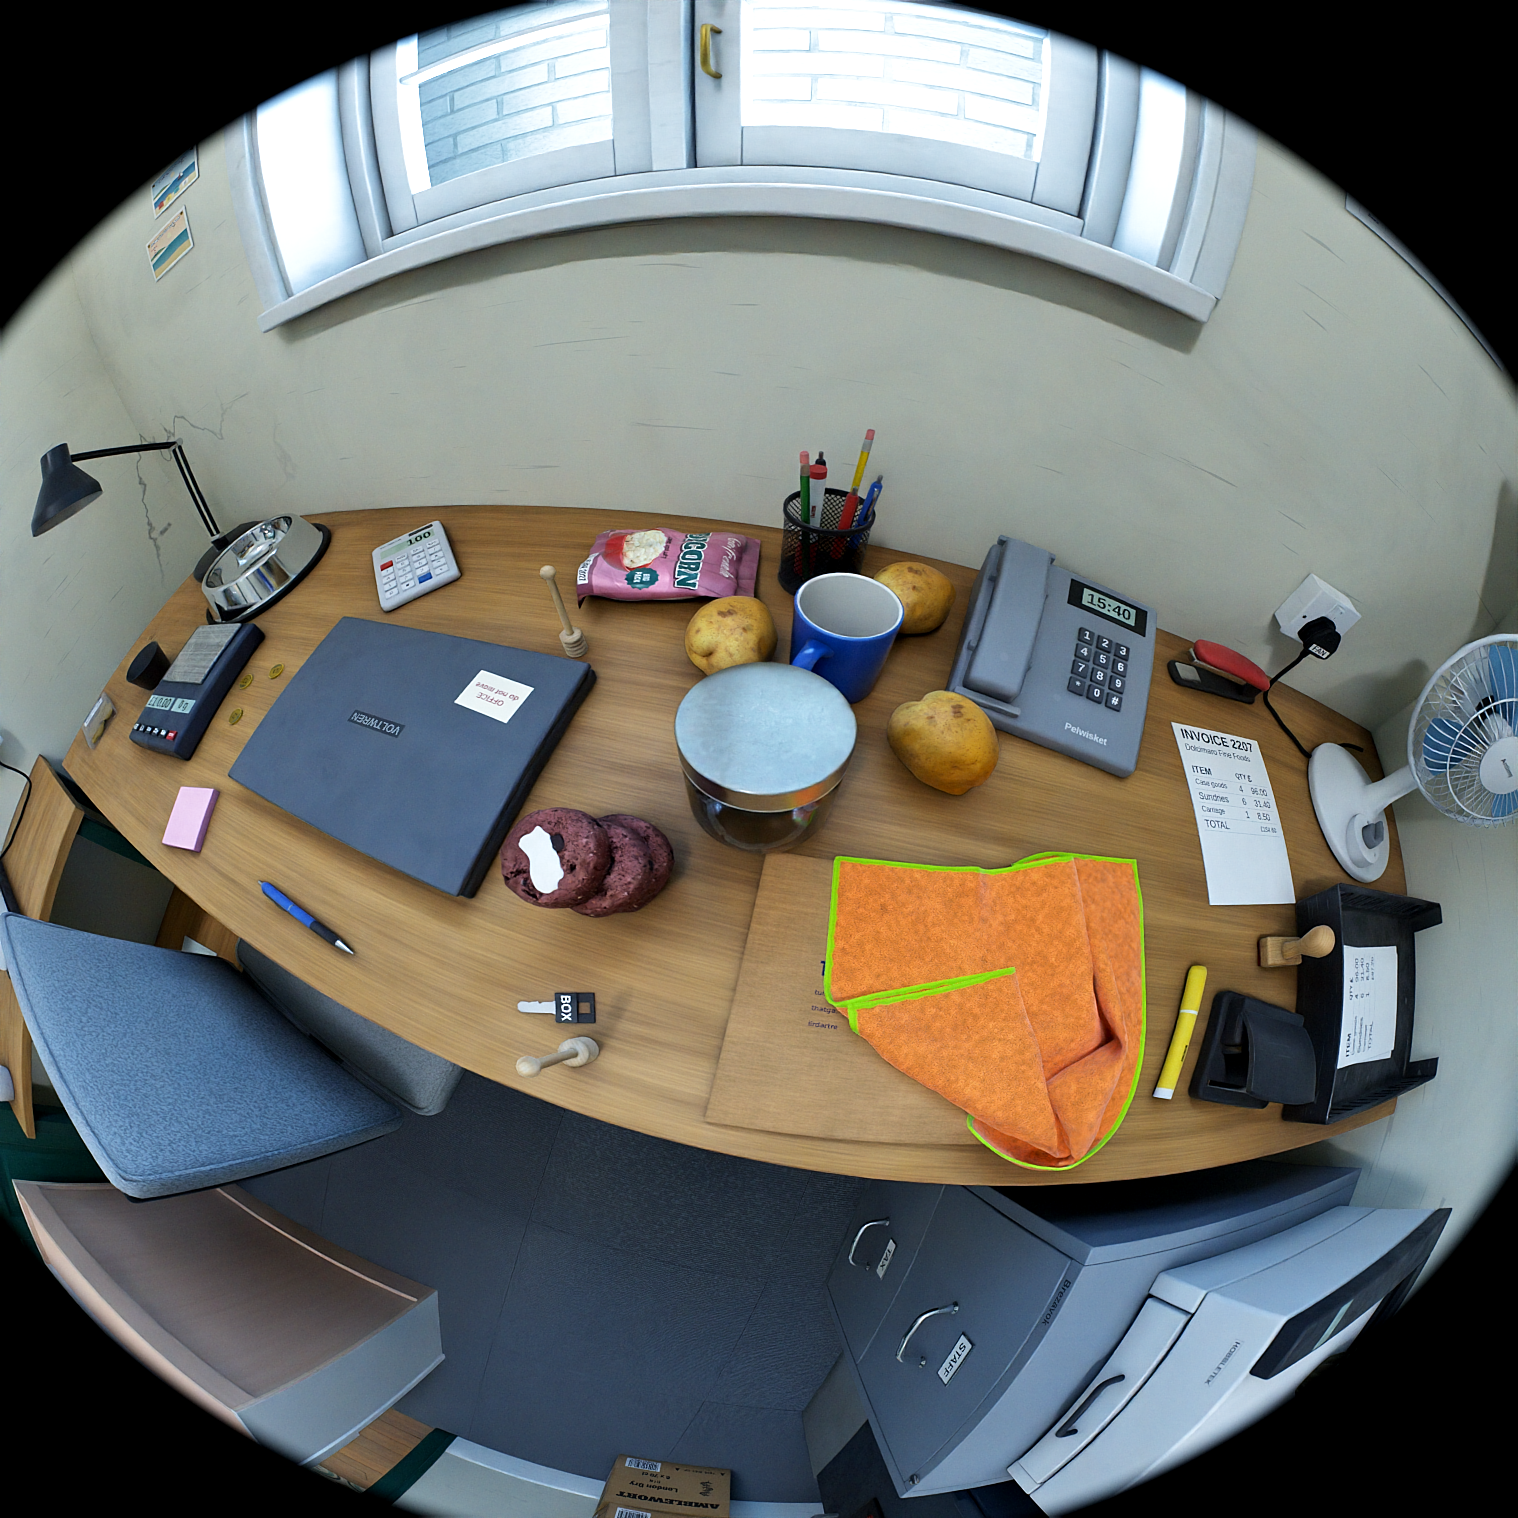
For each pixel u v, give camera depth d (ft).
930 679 1.501
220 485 1.921
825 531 1.362
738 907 1.189
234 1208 1.736
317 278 0.872
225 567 1.783
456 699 1.361
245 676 1.550
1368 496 0.696
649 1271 2.267
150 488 1.700
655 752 1.381
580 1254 2.309
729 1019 1.053
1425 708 1.087
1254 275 0.350
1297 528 0.993
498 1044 1.020
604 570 1.543
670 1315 2.060
